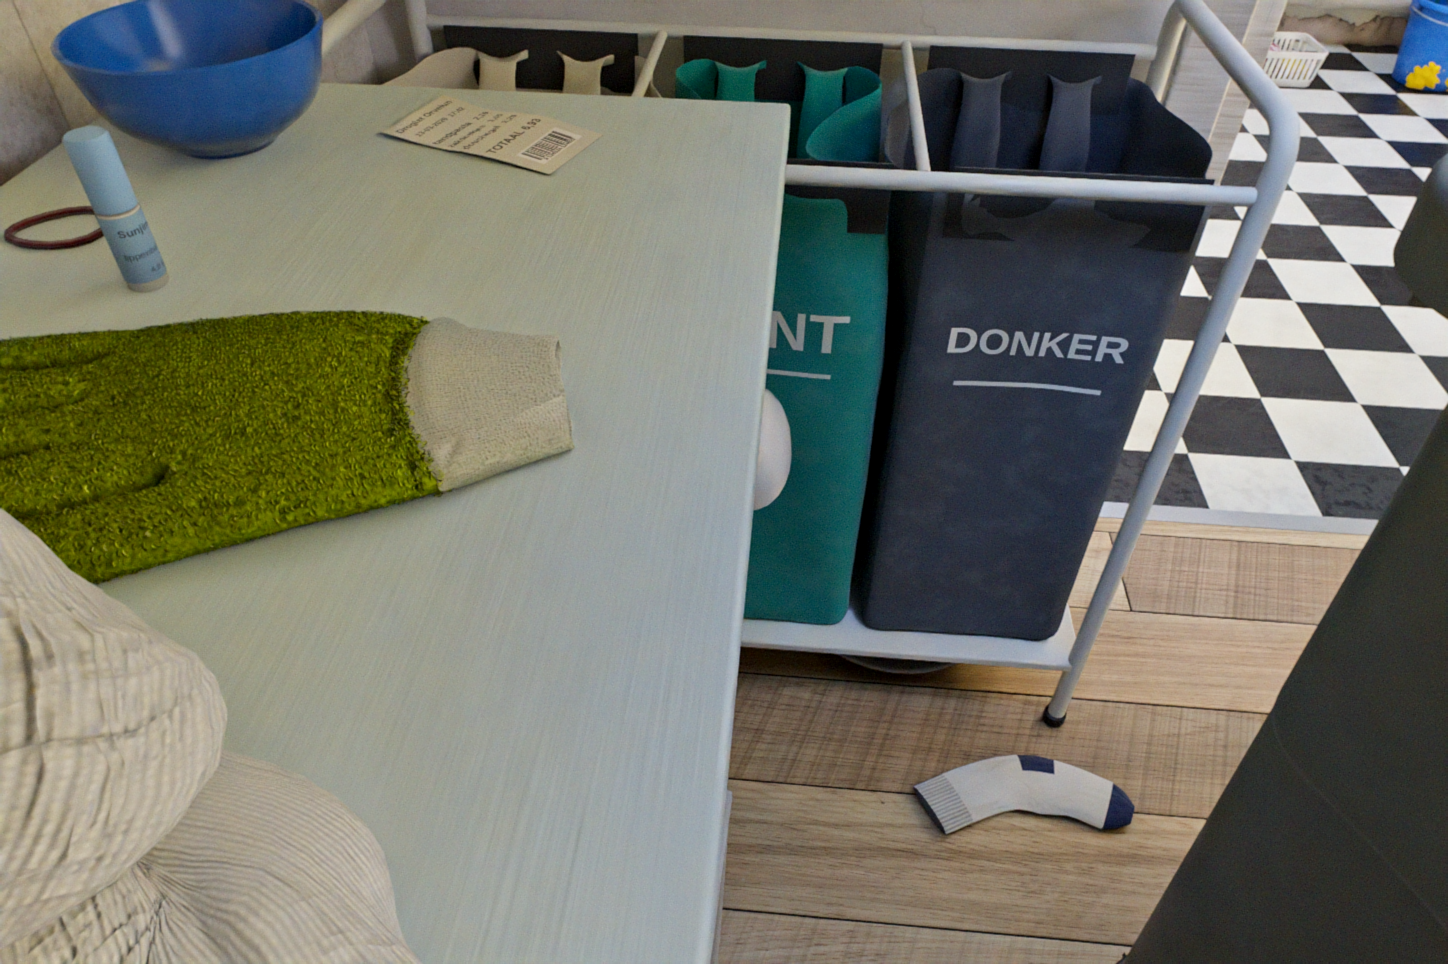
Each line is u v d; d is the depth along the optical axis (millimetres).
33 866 129
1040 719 1145
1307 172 2239
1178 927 422
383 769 259
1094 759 1107
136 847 137
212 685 161
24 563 155
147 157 530
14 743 134
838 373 862
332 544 319
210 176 514
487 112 576
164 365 358
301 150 539
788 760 1101
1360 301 1832
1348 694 297
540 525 326
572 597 303
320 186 507
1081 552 989
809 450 925
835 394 878
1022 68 932
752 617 1103
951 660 1078
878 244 791
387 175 517
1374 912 323
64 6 596
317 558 314
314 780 256
